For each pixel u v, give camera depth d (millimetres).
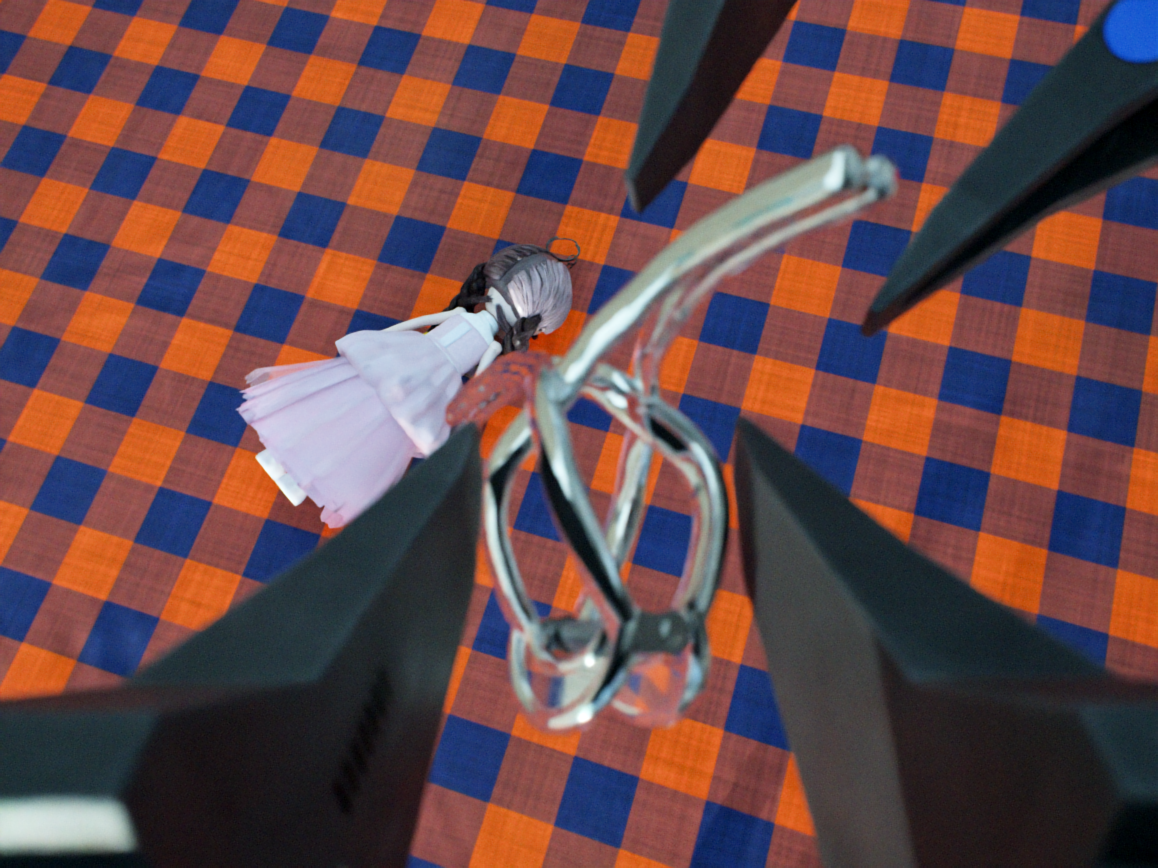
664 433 128
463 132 517
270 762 67
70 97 547
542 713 118
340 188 511
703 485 122
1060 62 117
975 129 492
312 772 74
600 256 484
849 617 84
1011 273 463
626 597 107
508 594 131
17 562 454
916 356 452
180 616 438
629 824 393
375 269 493
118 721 52
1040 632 78
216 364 481
